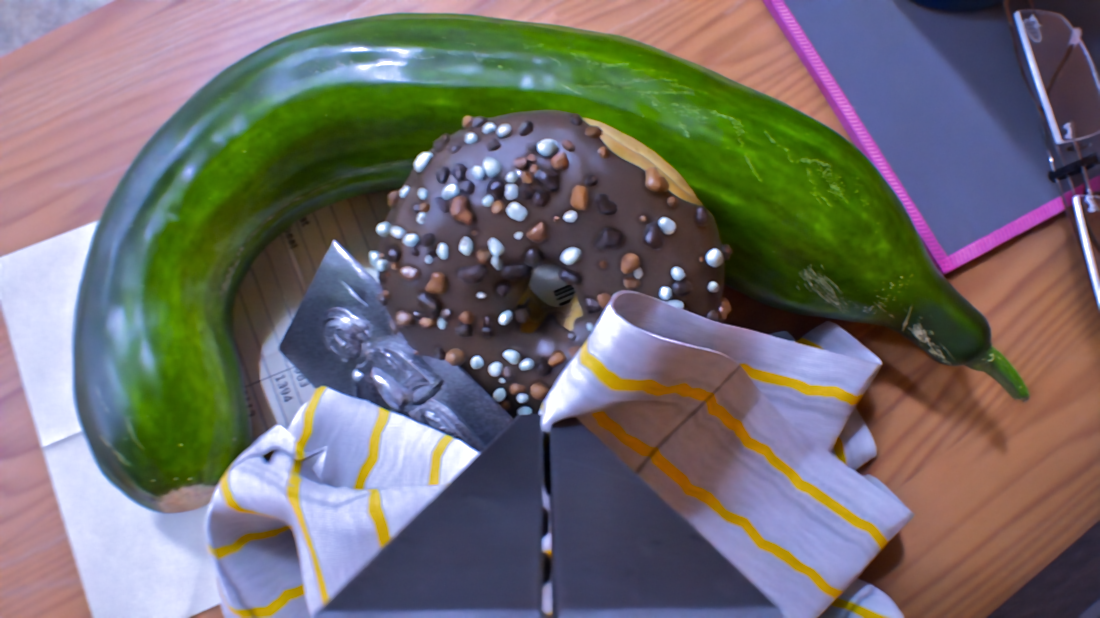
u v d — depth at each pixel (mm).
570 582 93
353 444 216
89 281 206
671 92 215
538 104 215
